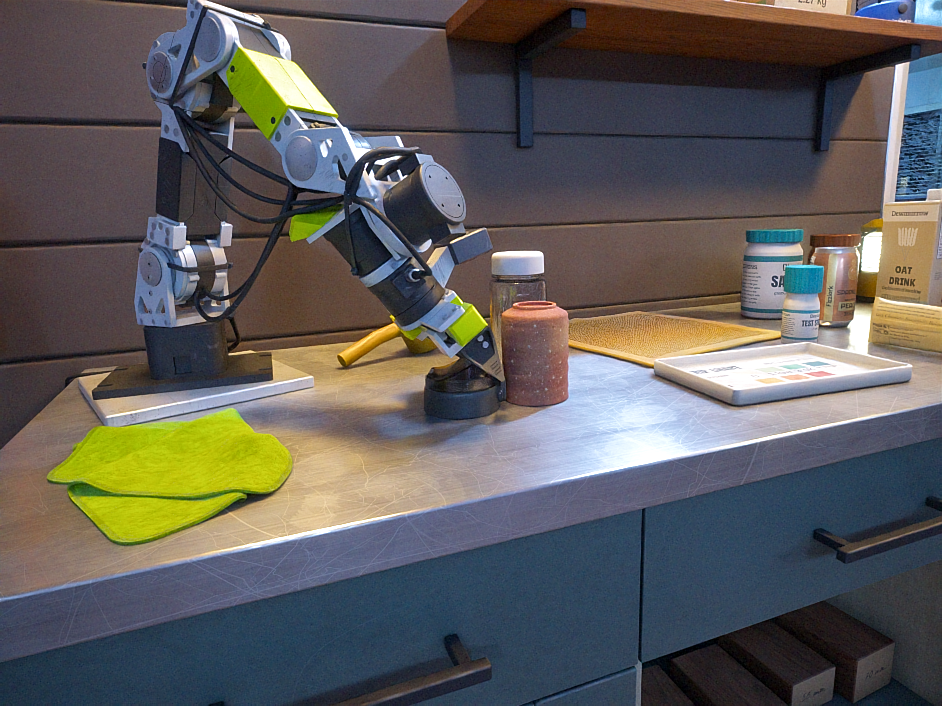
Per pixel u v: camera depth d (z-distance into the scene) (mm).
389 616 423
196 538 367
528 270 660
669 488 468
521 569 457
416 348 848
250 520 387
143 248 666
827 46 1054
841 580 602
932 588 816
